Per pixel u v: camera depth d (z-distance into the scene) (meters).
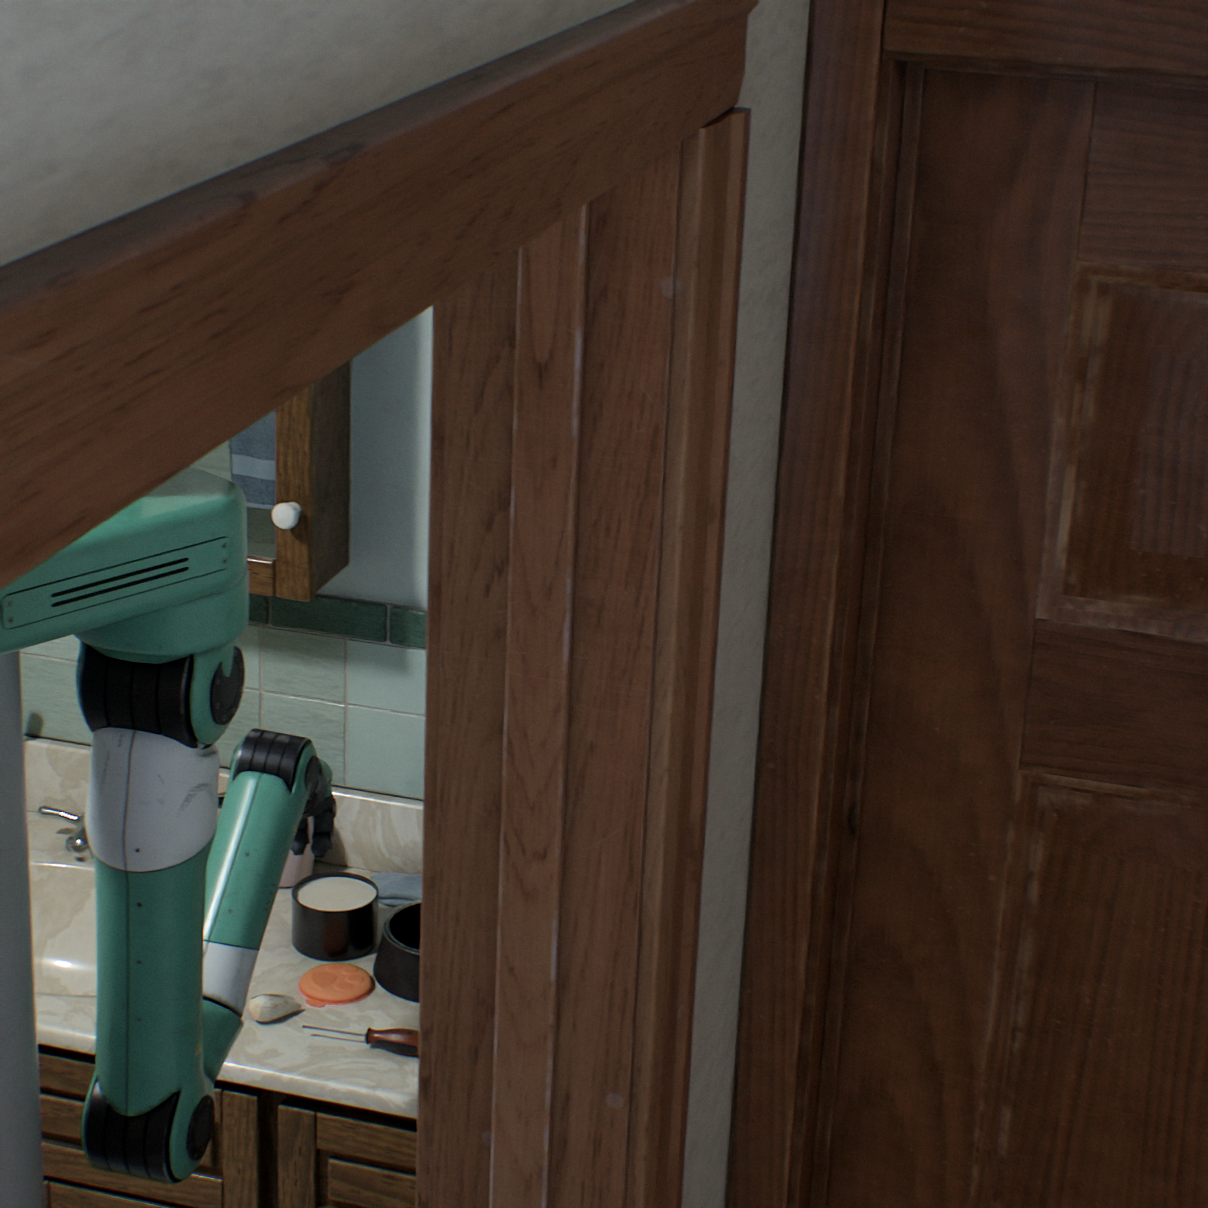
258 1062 2.587
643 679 1.263
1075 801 1.637
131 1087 2.134
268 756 2.361
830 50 1.428
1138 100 1.467
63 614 1.871
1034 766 1.626
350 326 0.738
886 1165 1.759
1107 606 1.584
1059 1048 1.694
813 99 1.440
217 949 2.270
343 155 0.700
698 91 1.129
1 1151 2.029
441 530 1.273
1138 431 1.536
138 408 0.602
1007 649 1.604
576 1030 1.344
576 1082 1.356
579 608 1.259
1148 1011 1.665
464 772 1.311
